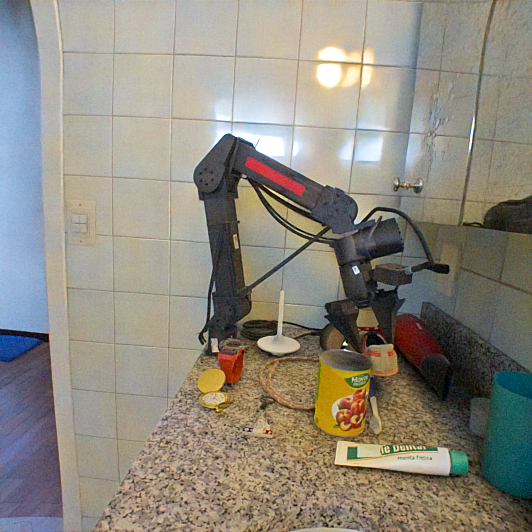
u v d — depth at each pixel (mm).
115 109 906
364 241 617
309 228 942
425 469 439
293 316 989
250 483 419
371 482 432
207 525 357
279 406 585
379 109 882
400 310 973
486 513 392
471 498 411
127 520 354
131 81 892
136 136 917
